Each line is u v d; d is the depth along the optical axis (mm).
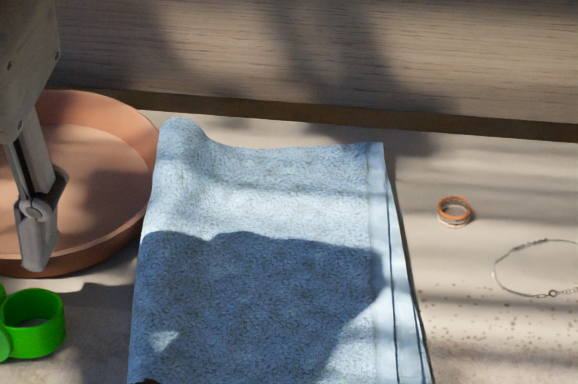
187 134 958
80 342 883
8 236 950
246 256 919
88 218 962
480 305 908
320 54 1029
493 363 868
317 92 1050
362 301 886
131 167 1000
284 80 1047
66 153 1012
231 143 1028
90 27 1040
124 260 941
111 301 914
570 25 986
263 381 837
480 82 1026
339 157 987
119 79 1066
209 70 1050
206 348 856
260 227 939
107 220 961
